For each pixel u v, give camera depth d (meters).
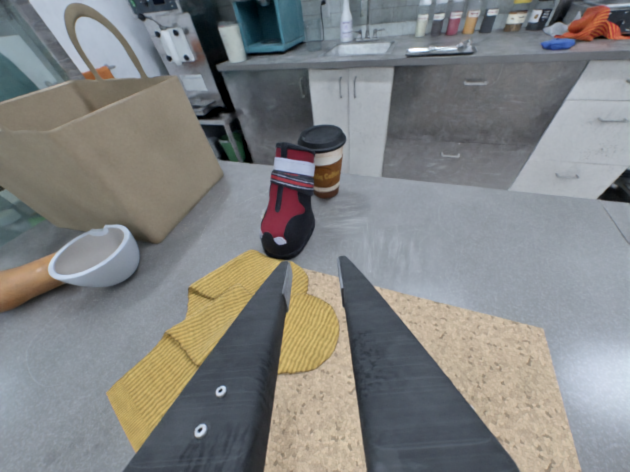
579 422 0.205
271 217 0.336
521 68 1.061
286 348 0.260
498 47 1.131
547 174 1.346
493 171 1.429
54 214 0.425
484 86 1.148
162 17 1.448
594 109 1.083
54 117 0.446
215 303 0.292
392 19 1.570
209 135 2.343
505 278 0.304
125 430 0.223
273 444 0.210
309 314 0.285
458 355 0.245
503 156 1.350
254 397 0.071
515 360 0.237
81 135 0.287
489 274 0.310
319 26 1.722
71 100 0.466
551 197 0.398
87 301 0.340
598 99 1.055
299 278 0.322
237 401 0.070
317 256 0.357
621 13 1.003
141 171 0.362
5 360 0.291
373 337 0.085
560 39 1.005
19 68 1.162
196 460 0.058
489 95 1.168
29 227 1.059
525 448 0.194
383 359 0.077
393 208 0.415
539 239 0.341
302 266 0.347
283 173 0.318
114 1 1.460
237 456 0.059
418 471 0.053
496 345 0.248
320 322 0.277
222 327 0.271
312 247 0.370
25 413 0.249
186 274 0.357
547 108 1.133
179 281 0.349
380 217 0.403
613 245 0.323
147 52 1.685
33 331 0.314
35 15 0.442
